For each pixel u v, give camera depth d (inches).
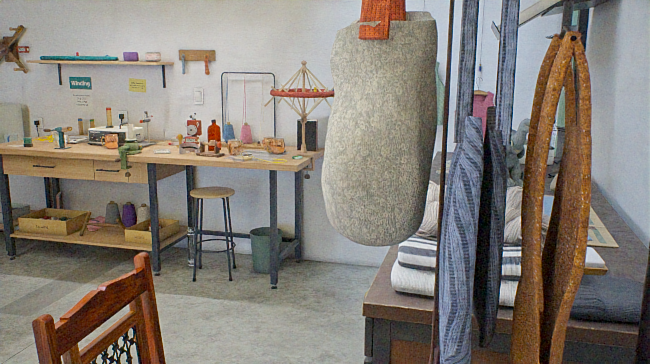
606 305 44.26
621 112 86.06
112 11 177.57
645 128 73.04
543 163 28.28
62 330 48.01
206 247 185.55
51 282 158.52
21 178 197.89
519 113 154.48
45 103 189.77
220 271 167.71
